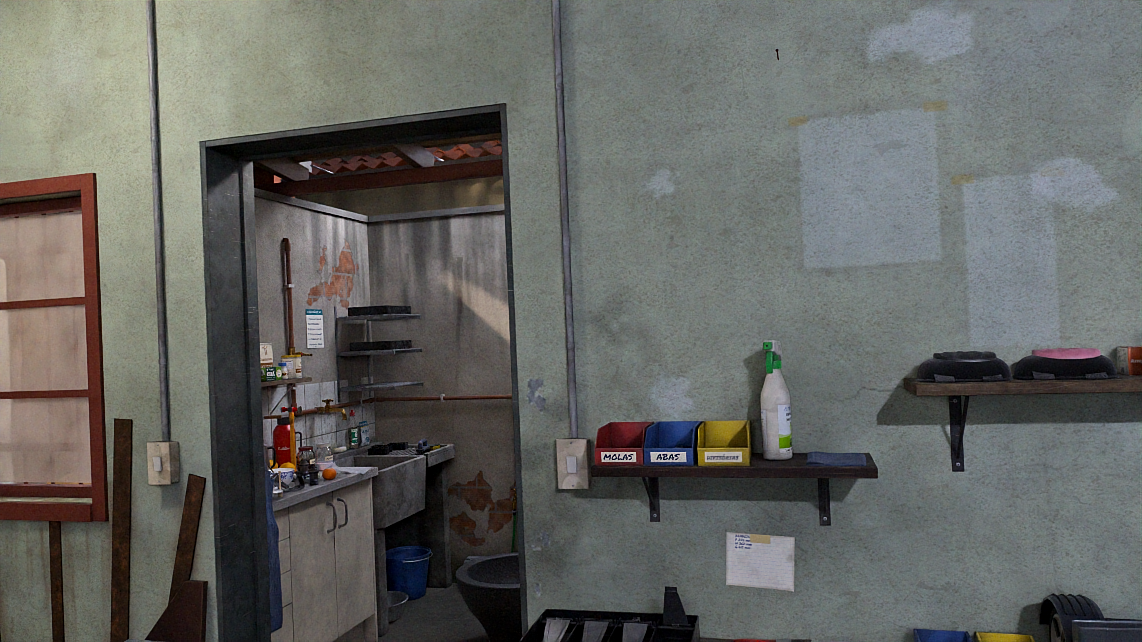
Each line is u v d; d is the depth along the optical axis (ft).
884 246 5.746
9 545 7.888
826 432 5.852
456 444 16.573
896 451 5.726
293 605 11.374
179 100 7.352
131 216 7.496
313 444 14.909
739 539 6.018
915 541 5.693
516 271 6.486
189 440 7.326
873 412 5.767
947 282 5.636
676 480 6.144
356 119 6.870
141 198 7.465
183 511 7.313
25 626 7.836
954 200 5.624
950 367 5.178
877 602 5.761
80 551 7.657
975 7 5.587
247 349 7.689
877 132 5.758
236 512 7.466
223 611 7.245
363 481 13.308
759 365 5.979
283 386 14.126
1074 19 5.425
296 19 7.025
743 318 6.009
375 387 15.568
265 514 7.863
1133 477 5.335
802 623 5.898
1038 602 5.486
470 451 16.490
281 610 8.183
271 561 8.123
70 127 7.685
